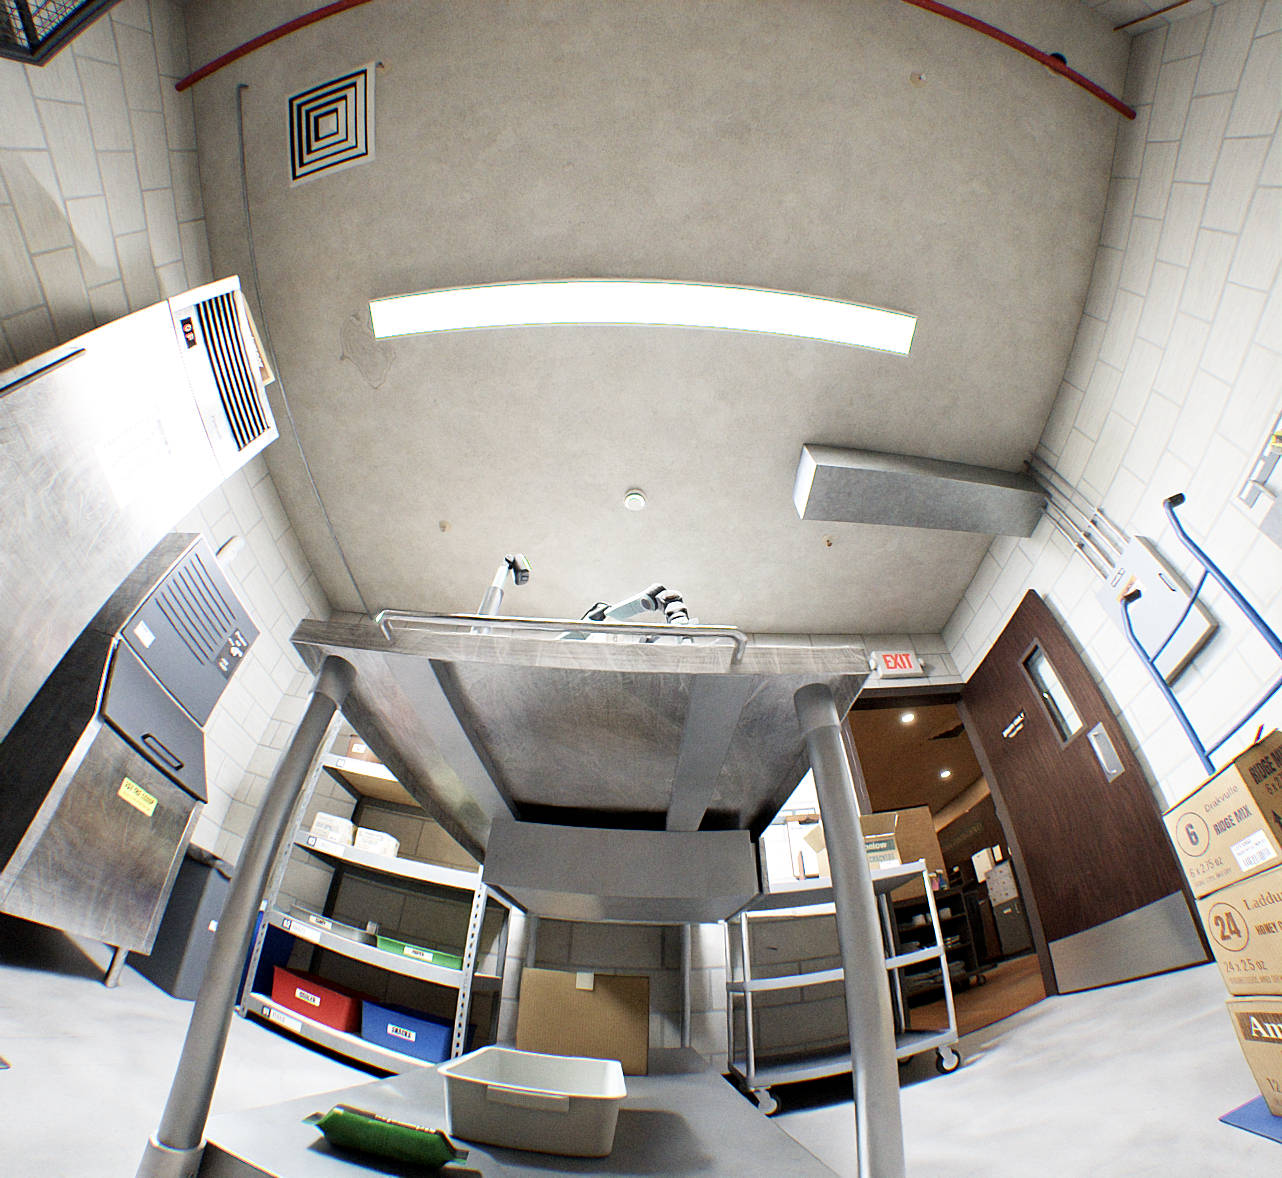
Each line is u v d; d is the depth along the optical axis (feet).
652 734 2.210
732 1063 3.703
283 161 3.743
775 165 4.402
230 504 6.304
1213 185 1.713
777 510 7.906
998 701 7.223
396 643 1.691
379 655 1.877
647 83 3.721
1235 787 0.996
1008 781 6.534
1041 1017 2.940
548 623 1.580
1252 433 2.273
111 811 1.955
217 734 5.768
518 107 3.875
